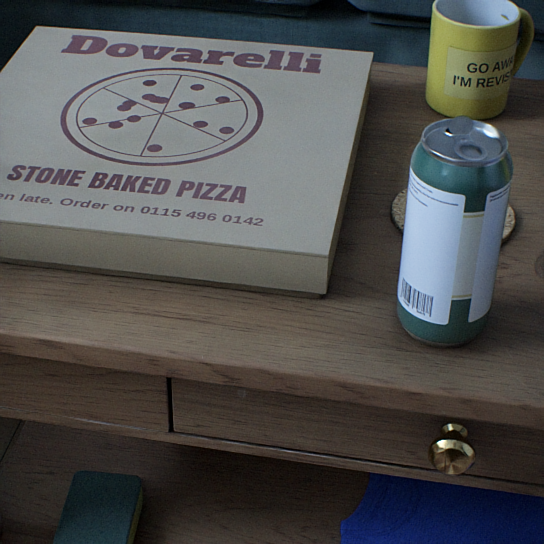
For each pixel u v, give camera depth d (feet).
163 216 2.790
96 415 2.961
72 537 3.334
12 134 3.105
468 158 2.320
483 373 2.560
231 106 3.217
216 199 2.847
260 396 2.798
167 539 3.466
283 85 3.314
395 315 2.720
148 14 5.186
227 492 3.614
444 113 3.447
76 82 3.337
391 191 3.138
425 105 3.518
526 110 3.498
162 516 3.537
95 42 3.545
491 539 3.429
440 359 2.597
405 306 2.594
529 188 3.152
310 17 5.067
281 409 2.810
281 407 2.806
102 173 2.945
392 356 2.606
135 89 3.299
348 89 3.295
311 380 2.575
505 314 2.722
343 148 3.037
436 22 3.319
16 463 3.711
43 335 2.671
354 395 2.575
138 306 2.749
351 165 3.081
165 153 3.020
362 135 3.373
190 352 2.619
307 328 2.684
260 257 2.708
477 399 2.509
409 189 2.447
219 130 3.112
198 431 2.918
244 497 3.597
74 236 2.775
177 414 2.896
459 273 2.463
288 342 2.645
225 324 2.696
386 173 3.210
